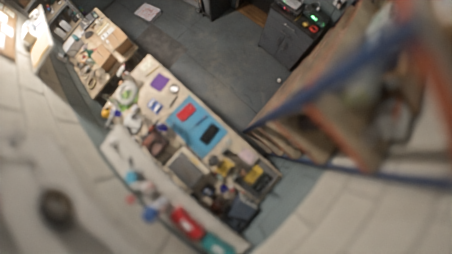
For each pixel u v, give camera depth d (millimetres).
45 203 222
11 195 152
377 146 419
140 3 2267
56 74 816
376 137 423
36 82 539
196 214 732
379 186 366
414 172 258
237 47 2121
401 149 358
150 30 2167
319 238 437
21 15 556
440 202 125
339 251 323
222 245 655
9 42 353
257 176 1123
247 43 2131
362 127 428
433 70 94
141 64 1257
